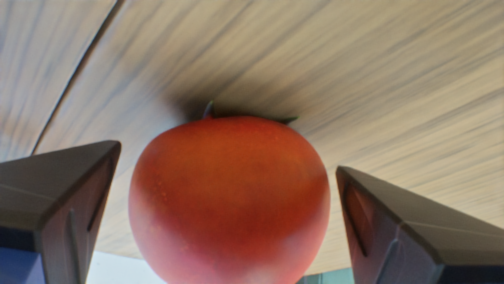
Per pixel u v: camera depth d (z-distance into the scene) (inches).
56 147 5.79
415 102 4.52
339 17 3.41
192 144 4.05
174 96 4.56
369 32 3.56
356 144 5.46
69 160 3.50
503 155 5.64
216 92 4.47
